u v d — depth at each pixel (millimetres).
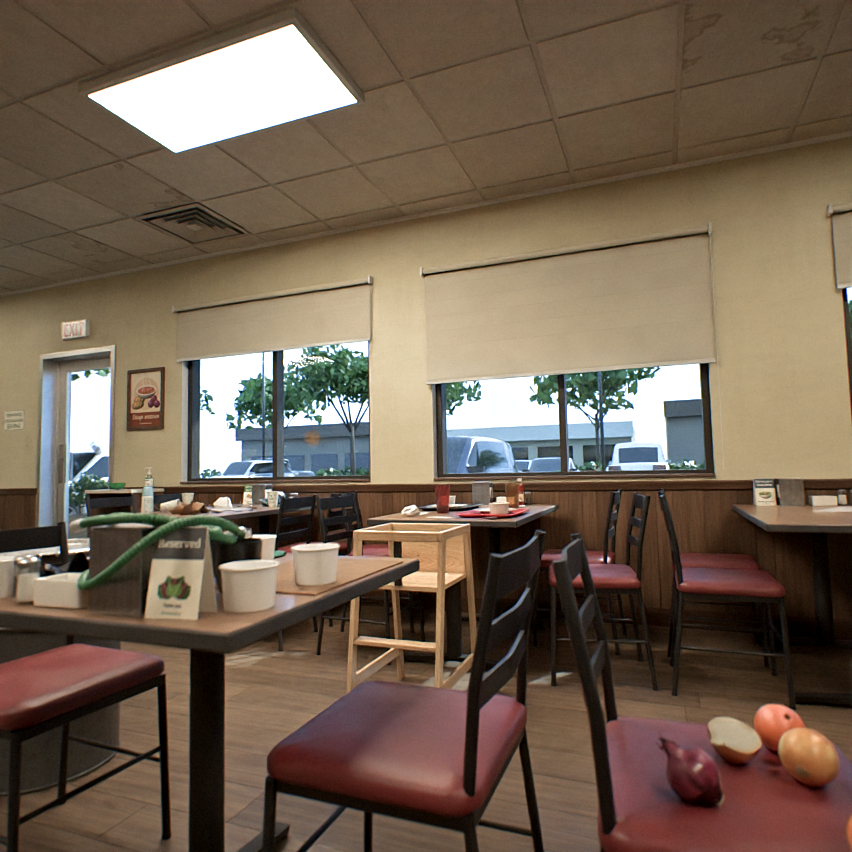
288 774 1031
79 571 1278
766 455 3431
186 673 2912
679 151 3540
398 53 2656
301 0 2346
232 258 4950
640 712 2341
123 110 2951
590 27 2530
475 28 2515
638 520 2826
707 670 2799
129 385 5262
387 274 4407
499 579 942
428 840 1562
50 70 2718
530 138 3364
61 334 5592
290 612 1036
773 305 3464
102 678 1471
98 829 1641
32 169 3587
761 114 3181
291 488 4584
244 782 1874
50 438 5741
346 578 1299
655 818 833
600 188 3871
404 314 4336
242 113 2996
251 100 2893
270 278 4795
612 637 3369
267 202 4092
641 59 2729
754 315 3497
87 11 2378
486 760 1019
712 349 3542
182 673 2913
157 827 1645
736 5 2419
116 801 1781
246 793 1809
